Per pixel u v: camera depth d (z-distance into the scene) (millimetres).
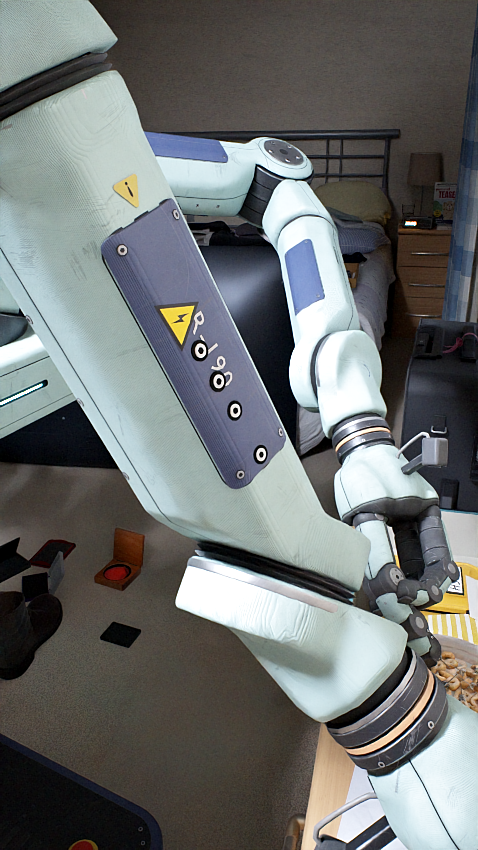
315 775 594
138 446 279
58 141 225
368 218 3841
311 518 317
